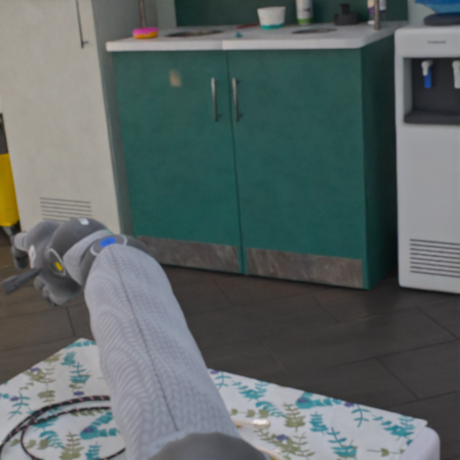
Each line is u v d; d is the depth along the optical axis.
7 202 4.305
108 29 3.758
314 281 3.498
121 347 0.795
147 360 0.755
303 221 3.436
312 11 3.600
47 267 1.144
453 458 2.314
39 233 1.172
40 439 1.082
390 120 3.445
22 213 4.222
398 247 3.678
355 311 3.241
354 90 3.162
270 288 3.512
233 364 2.914
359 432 1.042
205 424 0.686
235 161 3.504
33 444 1.072
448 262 3.261
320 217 3.394
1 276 3.880
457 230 3.205
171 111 3.567
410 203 3.259
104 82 3.768
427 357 2.856
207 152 3.547
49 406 1.144
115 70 3.634
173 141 3.609
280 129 3.355
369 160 3.279
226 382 1.184
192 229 3.705
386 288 3.423
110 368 0.788
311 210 3.403
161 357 0.758
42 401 1.173
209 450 0.612
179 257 3.785
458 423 2.469
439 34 3.010
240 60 3.343
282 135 3.359
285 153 3.378
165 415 0.695
